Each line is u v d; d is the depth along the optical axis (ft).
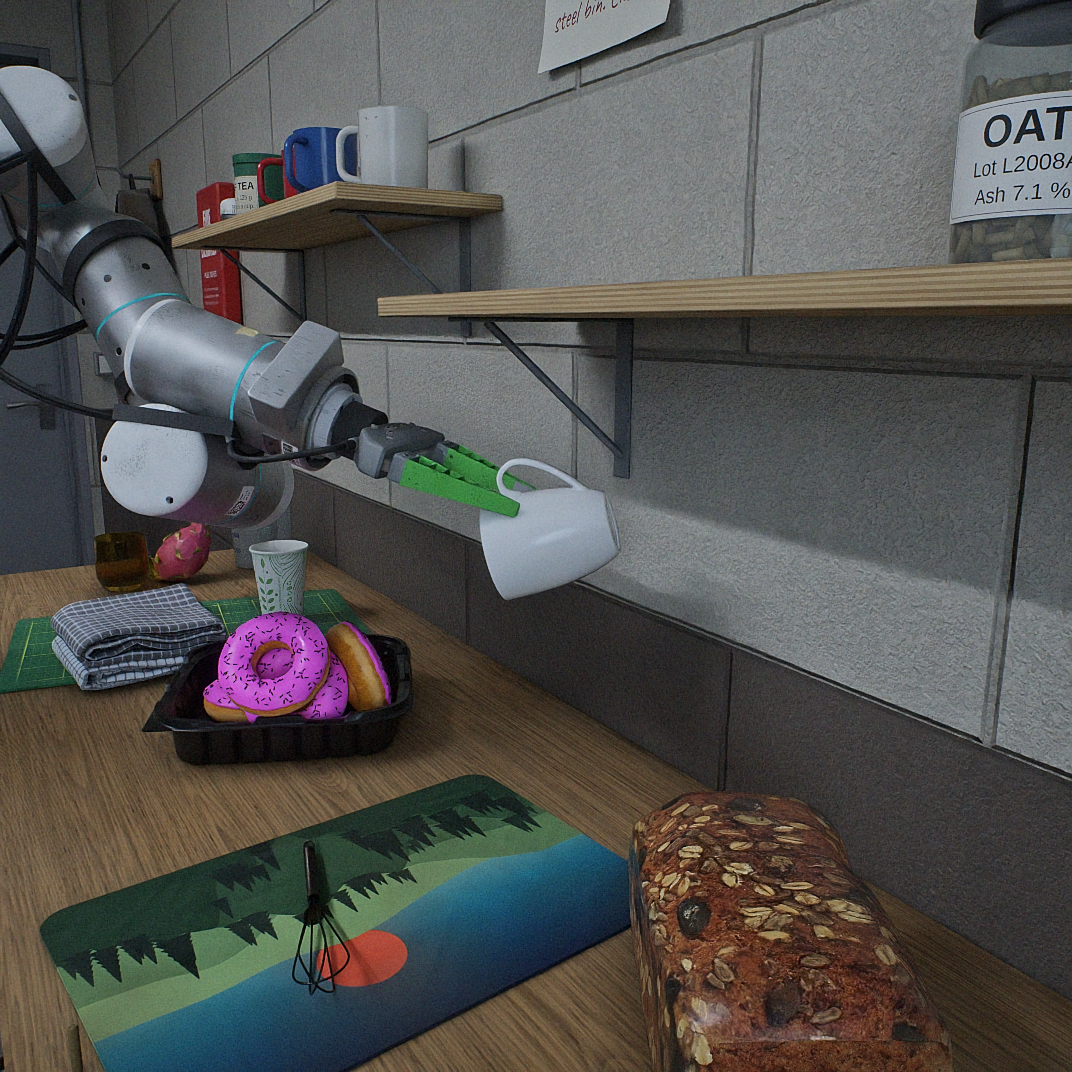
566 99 3.226
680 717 3.062
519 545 2.632
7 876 2.460
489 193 3.719
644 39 2.860
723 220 2.663
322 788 2.933
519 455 3.741
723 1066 1.436
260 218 4.049
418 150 3.677
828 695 2.523
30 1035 1.911
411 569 4.744
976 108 1.507
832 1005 1.438
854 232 2.297
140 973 2.080
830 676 2.511
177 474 2.785
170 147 8.065
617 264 3.087
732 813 1.982
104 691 3.701
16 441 10.543
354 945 2.177
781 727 2.682
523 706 3.569
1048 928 2.064
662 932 1.683
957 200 1.564
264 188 4.539
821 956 1.508
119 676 3.692
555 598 3.626
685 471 2.914
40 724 3.394
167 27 7.712
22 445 10.580
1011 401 2.008
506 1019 1.959
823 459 2.453
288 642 3.075
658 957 1.654
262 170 4.514
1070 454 1.915
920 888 2.338
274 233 4.567
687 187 2.771
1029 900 2.095
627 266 3.045
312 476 5.871
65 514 10.930
